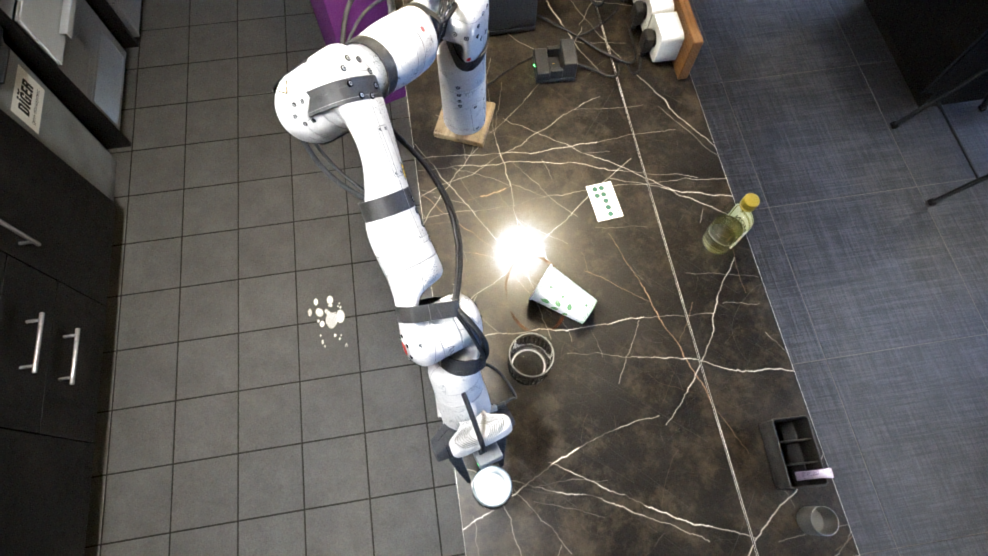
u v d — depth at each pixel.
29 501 1.535
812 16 2.630
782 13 2.634
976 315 2.120
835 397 2.006
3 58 1.705
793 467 1.033
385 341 2.060
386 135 0.690
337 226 2.222
